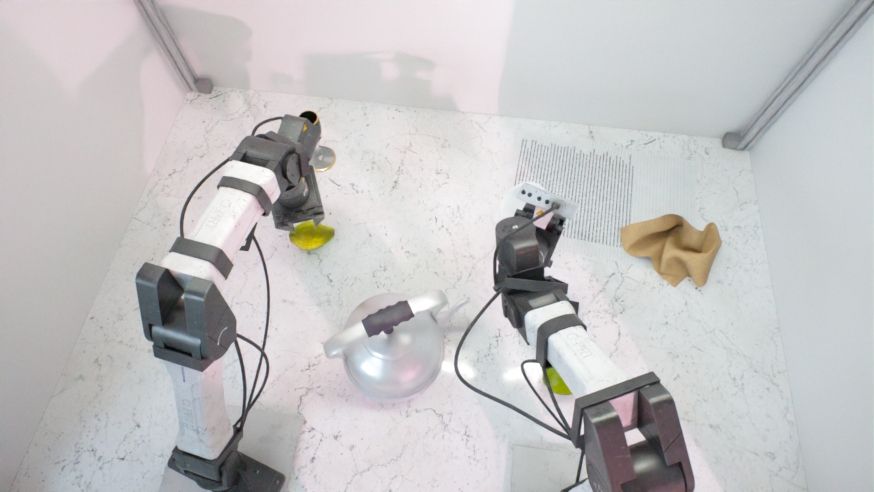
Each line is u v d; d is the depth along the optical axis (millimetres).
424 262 1093
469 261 1094
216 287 615
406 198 1163
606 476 522
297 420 941
